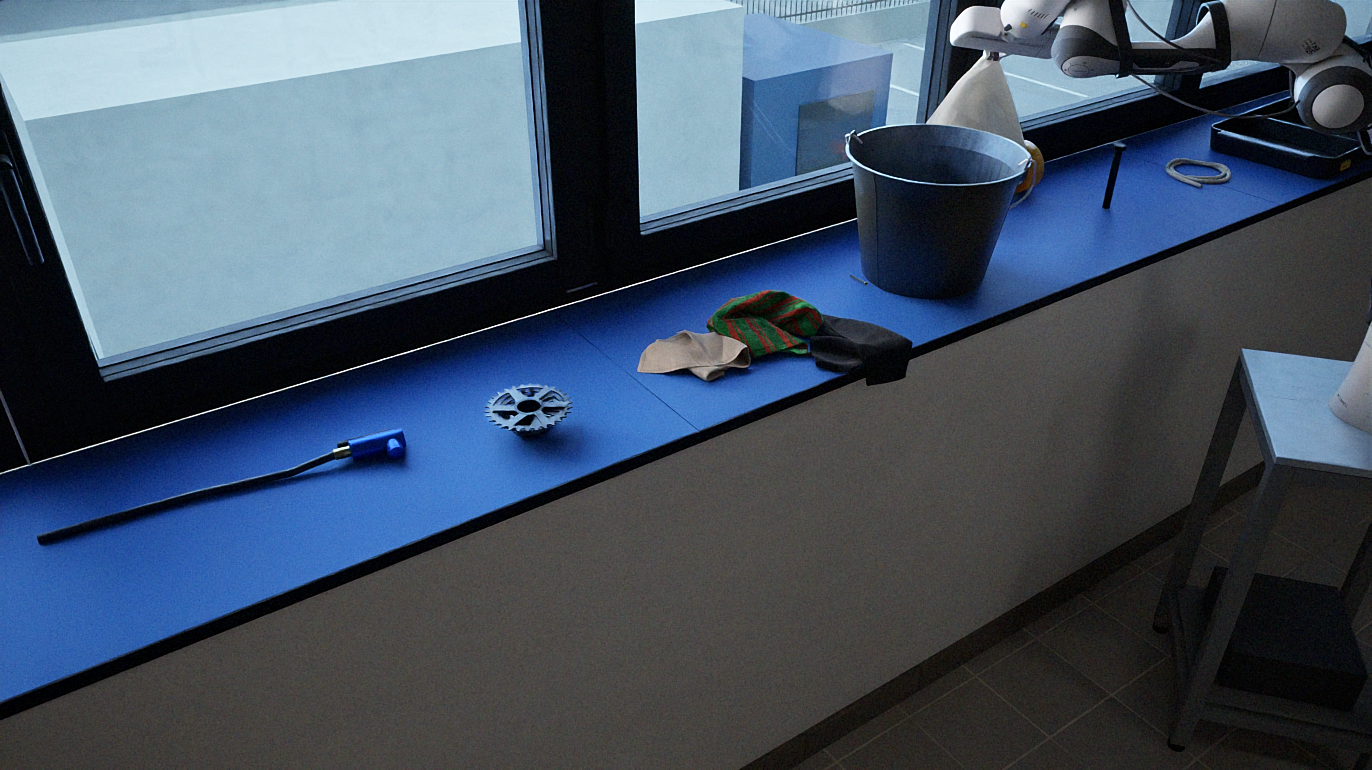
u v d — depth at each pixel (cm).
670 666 178.9
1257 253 234.9
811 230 215.8
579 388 164.8
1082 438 226.9
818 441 174.4
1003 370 196.9
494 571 145.8
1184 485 270.0
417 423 156.6
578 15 165.0
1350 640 212.6
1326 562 269.8
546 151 171.6
